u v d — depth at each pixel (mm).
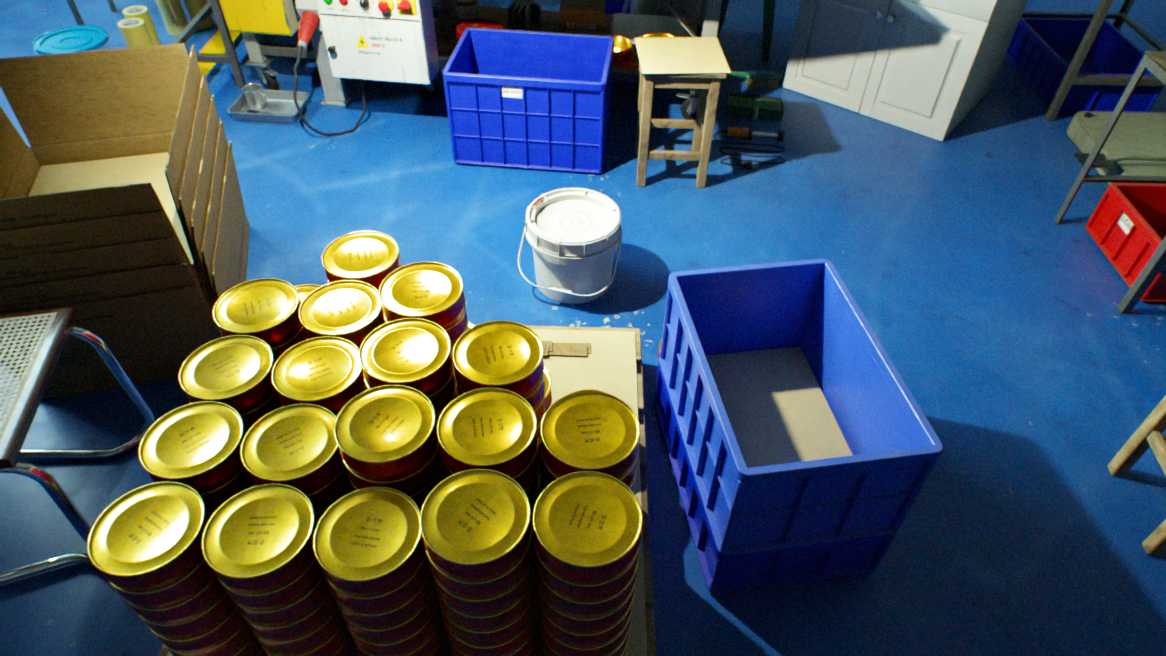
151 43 3523
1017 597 1811
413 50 2969
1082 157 2982
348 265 1713
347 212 2864
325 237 2754
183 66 2382
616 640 1355
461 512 1198
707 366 1659
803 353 2102
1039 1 4418
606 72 2862
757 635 1734
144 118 2445
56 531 1897
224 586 1222
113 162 2473
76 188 2366
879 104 3380
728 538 1621
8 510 1938
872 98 3380
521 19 3488
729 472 1581
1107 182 2773
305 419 1398
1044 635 1747
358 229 2791
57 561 1808
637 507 1209
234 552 1206
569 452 1283
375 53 2998
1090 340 2434
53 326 1734
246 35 3341
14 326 1736
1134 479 2057
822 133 3331
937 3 3012
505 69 3221
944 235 2818
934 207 2944
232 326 1568
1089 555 1893
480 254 2698
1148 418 1935
